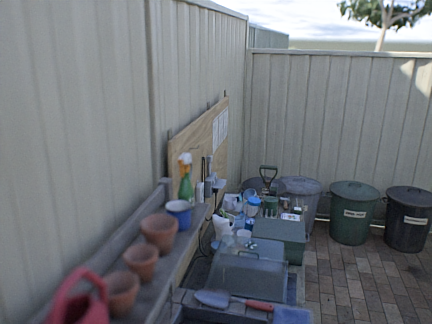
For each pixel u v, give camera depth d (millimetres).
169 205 1198
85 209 958
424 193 3300
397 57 3290
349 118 3554
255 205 2031
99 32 962
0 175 676
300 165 3830
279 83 3584
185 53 1662
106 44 991
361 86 3421
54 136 823
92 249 1007
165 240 1002
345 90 3483
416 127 3437
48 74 784
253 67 3596
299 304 1588
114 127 1074
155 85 1302
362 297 2765
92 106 969
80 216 946
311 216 3477
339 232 3444
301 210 2389
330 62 3437
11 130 685
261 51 3498
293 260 1850
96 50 959
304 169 3824
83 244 973
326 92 3535
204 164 1893
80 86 874
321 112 3576
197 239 1931
